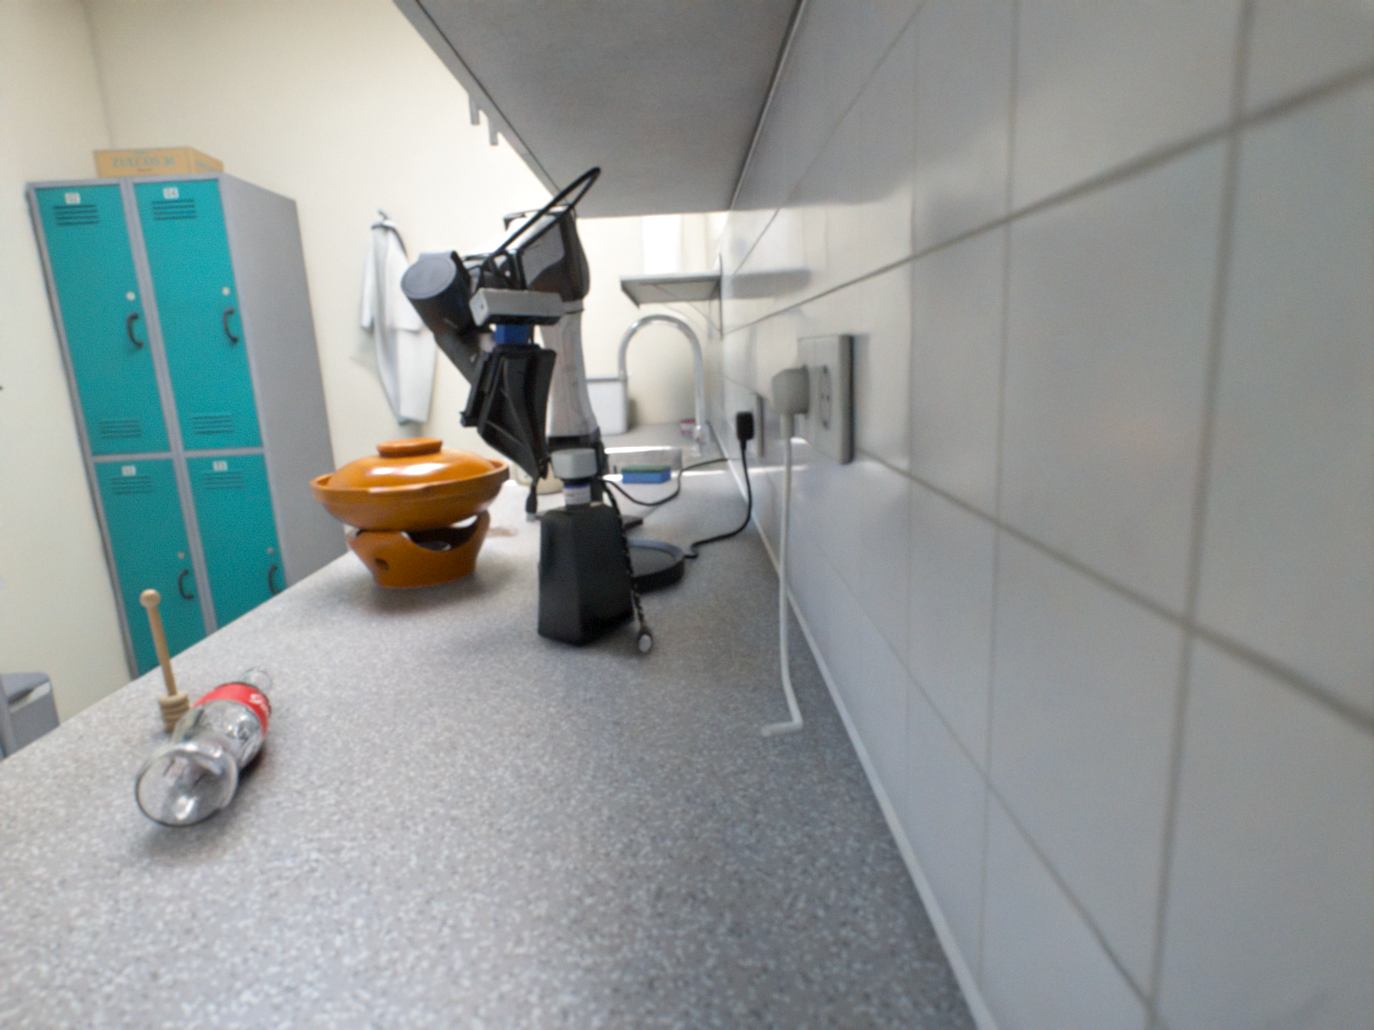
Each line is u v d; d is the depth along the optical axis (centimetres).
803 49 57.8
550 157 97.3
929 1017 29.8
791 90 64.3
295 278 273.9
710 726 53.9
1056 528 21.8
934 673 33.7
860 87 41.4
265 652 72.7
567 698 59.5
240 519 256.1
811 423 56.9
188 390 247.0
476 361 75.2
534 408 74.7
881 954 33.0
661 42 63.2
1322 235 12.4
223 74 269.5
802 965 32.7
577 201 98.1
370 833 43.5
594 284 285.3
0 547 221.7
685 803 44.8
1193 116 15.3
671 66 68.6
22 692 194.2
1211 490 15.3
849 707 52.9
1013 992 26.6
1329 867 12.9
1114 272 18.3
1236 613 14.8
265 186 277.4
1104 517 19.3
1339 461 12.3
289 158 275.5
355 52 268.3
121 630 267.0
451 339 77.6
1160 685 17.3
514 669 65.6
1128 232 17.6
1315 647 12.9
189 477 253.4
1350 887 12.5
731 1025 29.9
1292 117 12.8
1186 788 16.6
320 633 77.1
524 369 74.4
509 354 71.4
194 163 245.8
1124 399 18.1
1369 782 12.0
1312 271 12.6
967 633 29.3
